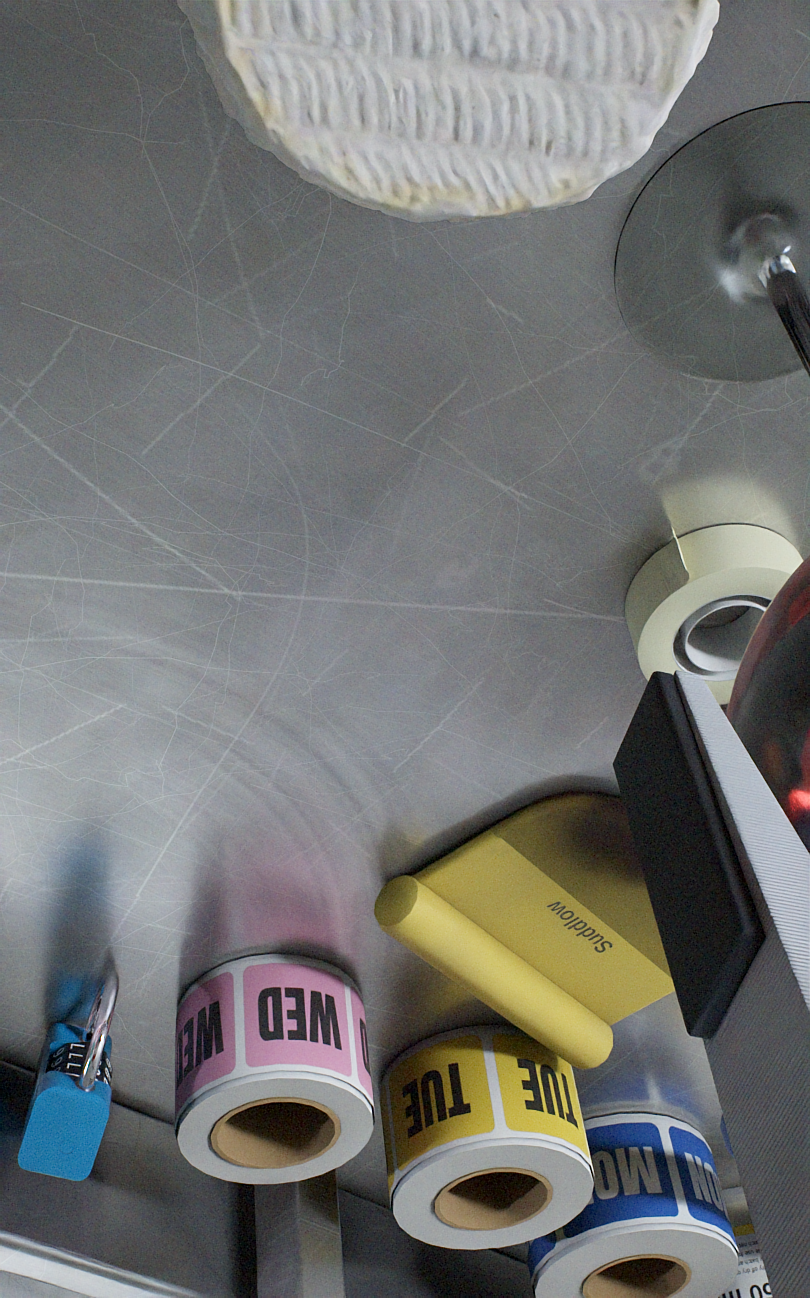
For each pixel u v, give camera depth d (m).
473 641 0.491
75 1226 0.591
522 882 0.562
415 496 0.450
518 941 0.584
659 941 0.596
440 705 0.509
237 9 0.314
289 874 0.558
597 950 0.594
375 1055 0.640
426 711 0.510
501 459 0.445
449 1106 0.610
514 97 0.333
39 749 0.503
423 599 0.477
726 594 0.462
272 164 0.379
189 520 0.447
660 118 0.341
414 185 0.343
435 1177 0.607
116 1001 0.597
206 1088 0.555
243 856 0.549
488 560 0.469
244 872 0.554
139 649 0.478
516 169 0.344
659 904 0.127
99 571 0.456
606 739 0.528
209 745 0.510
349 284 0.402
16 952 0.570
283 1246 0.624
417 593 0.475
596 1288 0.695
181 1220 0.628
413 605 0.478
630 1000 0.618
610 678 0.509
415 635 0.487
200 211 0.385
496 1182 0.649
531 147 0.341
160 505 0.443
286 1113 0.602
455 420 0.434
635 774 0.138
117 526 0.446
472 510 0.456
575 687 0.510
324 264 0.398
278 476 0.440
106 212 0.382
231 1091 0.552
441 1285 0.716
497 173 0.344
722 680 0.486
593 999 0.615
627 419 0.440
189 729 0.504
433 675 0.499
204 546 0.454
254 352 0.413
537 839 0.548
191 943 0.578
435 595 0.476
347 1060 0.568
